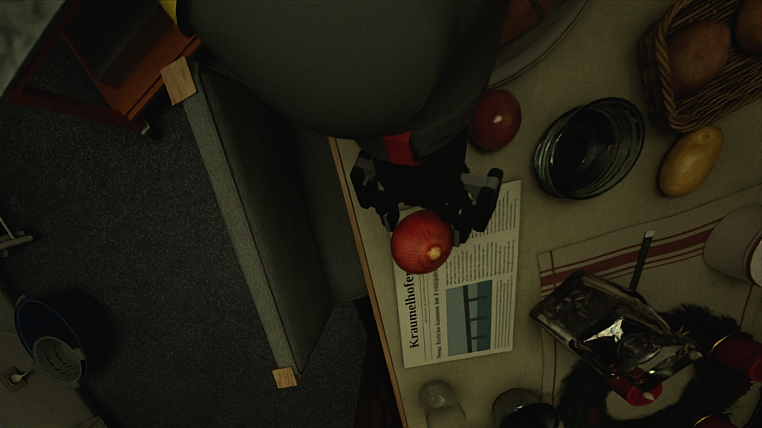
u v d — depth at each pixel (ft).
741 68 1.361
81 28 2.616
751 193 1.591
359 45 0.440
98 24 2.591
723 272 1.712
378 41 0.434
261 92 0.568
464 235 1.232
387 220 1.329
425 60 0.458
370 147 0.812
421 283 2.056
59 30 1.893
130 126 3.328
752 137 1.485
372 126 0.582
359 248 2.026
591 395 2.098
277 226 1.752
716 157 1.441
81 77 3.600
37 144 4.016
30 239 4.499
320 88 0.508
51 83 3.661
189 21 0.489
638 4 1.327
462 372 2.348
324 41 0.442
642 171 1.630
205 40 0.510
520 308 2.071
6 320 4.937
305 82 0.504
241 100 1.577
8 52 1.898
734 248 1.583
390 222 1.344
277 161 1.909
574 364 2.152
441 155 0.857
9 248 4.784
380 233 1.966
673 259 1.802
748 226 1.533
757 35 1.226
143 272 4.713
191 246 4.437
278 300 1.736
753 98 1.275
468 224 1.162
